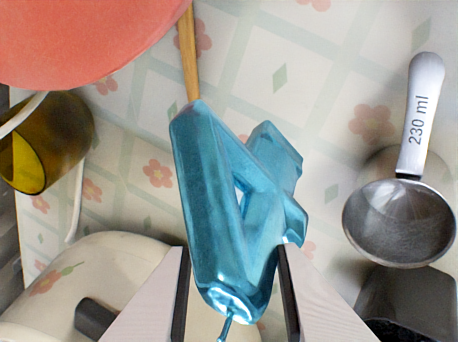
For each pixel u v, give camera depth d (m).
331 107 0.338
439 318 0.333
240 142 0.130
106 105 0.425
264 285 0.104
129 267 0.419
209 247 0.102
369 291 0.365
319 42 0.315
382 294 0.346
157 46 0.368
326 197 0.384
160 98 0.396
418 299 0.345
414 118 0.264
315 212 0.398
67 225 0.562
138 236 0.461
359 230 0.343
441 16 0.273
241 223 0.111
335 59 0.317
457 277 0.376
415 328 0.318
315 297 0.097
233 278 0.099
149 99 0.401
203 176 0.111
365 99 0.324
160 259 0.435
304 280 0.103
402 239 0.347
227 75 0.358
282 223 0.126
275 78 0.343
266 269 0.108
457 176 0.327
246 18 0.326
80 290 0.395
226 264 0.100
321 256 0.423
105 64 0.170
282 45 0.327
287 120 0.359
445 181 0.304
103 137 0.450
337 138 0.350
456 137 0.312
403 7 0.280
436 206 0.345
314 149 0.364
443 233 0.320
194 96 0.363
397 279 0.358
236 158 0.125
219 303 0.100
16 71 0.192
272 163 0.138
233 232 0.105
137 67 0.387
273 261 0.114
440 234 0.324
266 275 0.107
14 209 0.672
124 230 0.519
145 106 0.407
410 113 0.263
